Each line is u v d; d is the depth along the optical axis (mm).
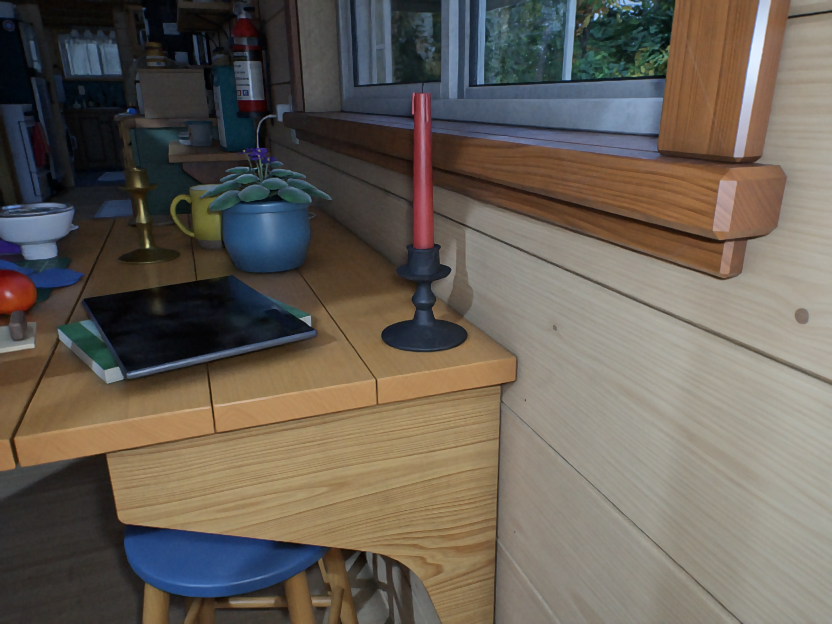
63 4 7266
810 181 304
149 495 555
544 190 451
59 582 1391
